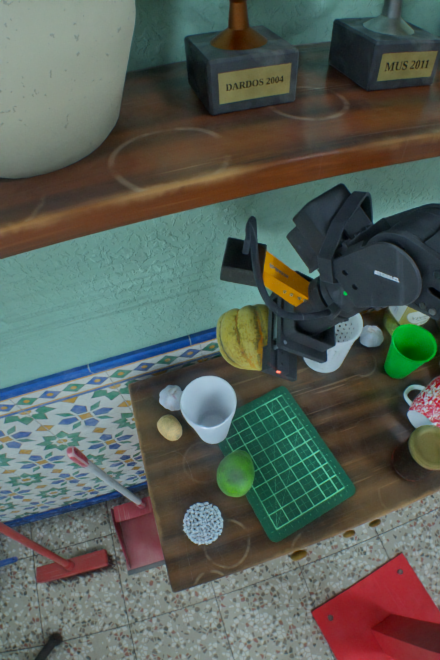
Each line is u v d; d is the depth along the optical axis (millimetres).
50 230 222
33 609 1265
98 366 703
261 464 670
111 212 226
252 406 732
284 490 642
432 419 627
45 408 787
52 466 1054
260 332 456
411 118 262
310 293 396
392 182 565
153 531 1414
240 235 561
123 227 485
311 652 1162
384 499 625
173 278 590
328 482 646
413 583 1249
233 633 1211
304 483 647
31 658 1166
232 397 616
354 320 703
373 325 828
